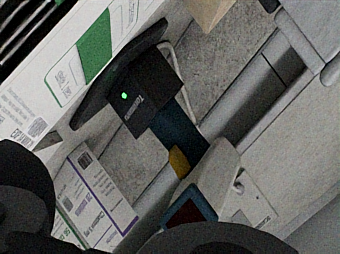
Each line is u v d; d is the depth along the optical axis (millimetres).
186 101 829
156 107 582
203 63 823
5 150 81
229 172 593
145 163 958
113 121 853
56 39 242
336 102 705
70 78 297
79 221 767
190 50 827
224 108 844
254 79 799
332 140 727
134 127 609
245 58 782
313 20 381
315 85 713
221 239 52
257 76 794
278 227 823
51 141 534
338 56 383
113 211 722
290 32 393
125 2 283
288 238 865
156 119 603
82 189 731
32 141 340
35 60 240
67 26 243
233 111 837
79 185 732
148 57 613
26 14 236
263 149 789
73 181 737
